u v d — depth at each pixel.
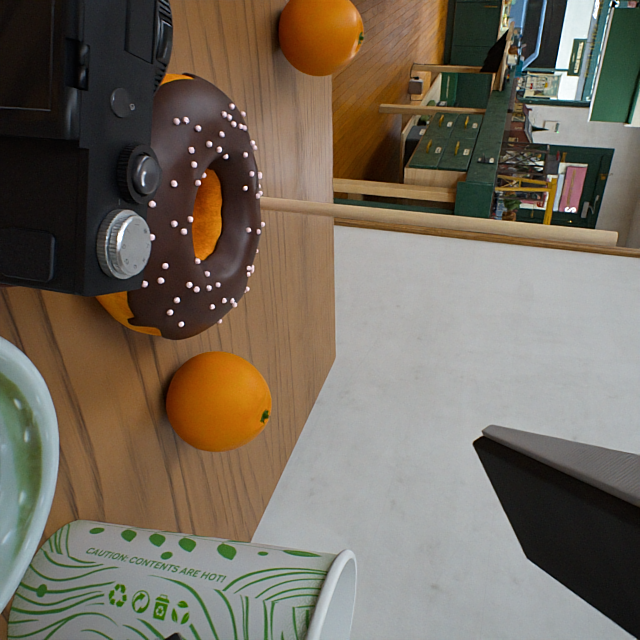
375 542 0.472
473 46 7.022
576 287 0.780
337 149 3.329
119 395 0.256
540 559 0.075
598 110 6.954
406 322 0.723
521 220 8.567
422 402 0.605
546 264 0.832
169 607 0.195
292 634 0.182
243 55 0.323
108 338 0.243
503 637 0.408
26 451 0.182
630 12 6.359
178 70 0.264
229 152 0.232
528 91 7.742
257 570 0.203
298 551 0.217
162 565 0.208
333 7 0.338
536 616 0.420
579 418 0.581
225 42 0.302
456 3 6.833
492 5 6.740
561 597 0.431
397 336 0.700
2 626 0.208
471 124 3.456
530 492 0.067
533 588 0.437
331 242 0.554
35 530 0.183
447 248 0.878
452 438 0.563
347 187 3.004
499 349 0.674
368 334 0.705
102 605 0.201
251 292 0.383
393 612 0.425
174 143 0.199
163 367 0.289
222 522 0.393
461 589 0.438
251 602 0.192
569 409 0.591
